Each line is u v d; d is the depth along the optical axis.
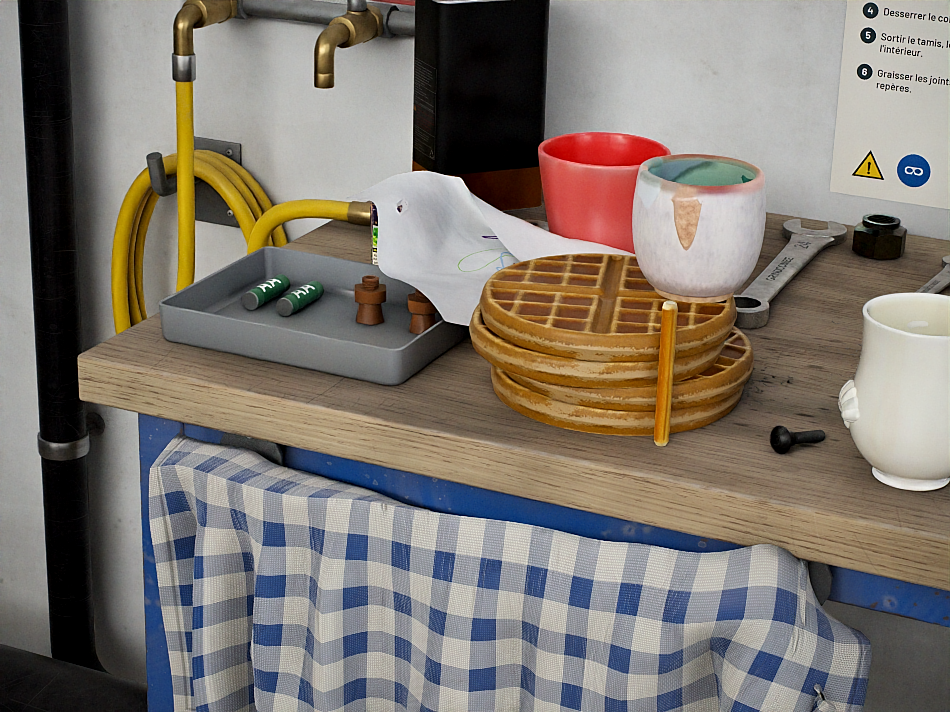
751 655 1.267
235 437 1.476
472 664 1.346
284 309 1.568
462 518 1.337
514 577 1.325
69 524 2.278
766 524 1.300
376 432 1.404
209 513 1.418
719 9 1.858
